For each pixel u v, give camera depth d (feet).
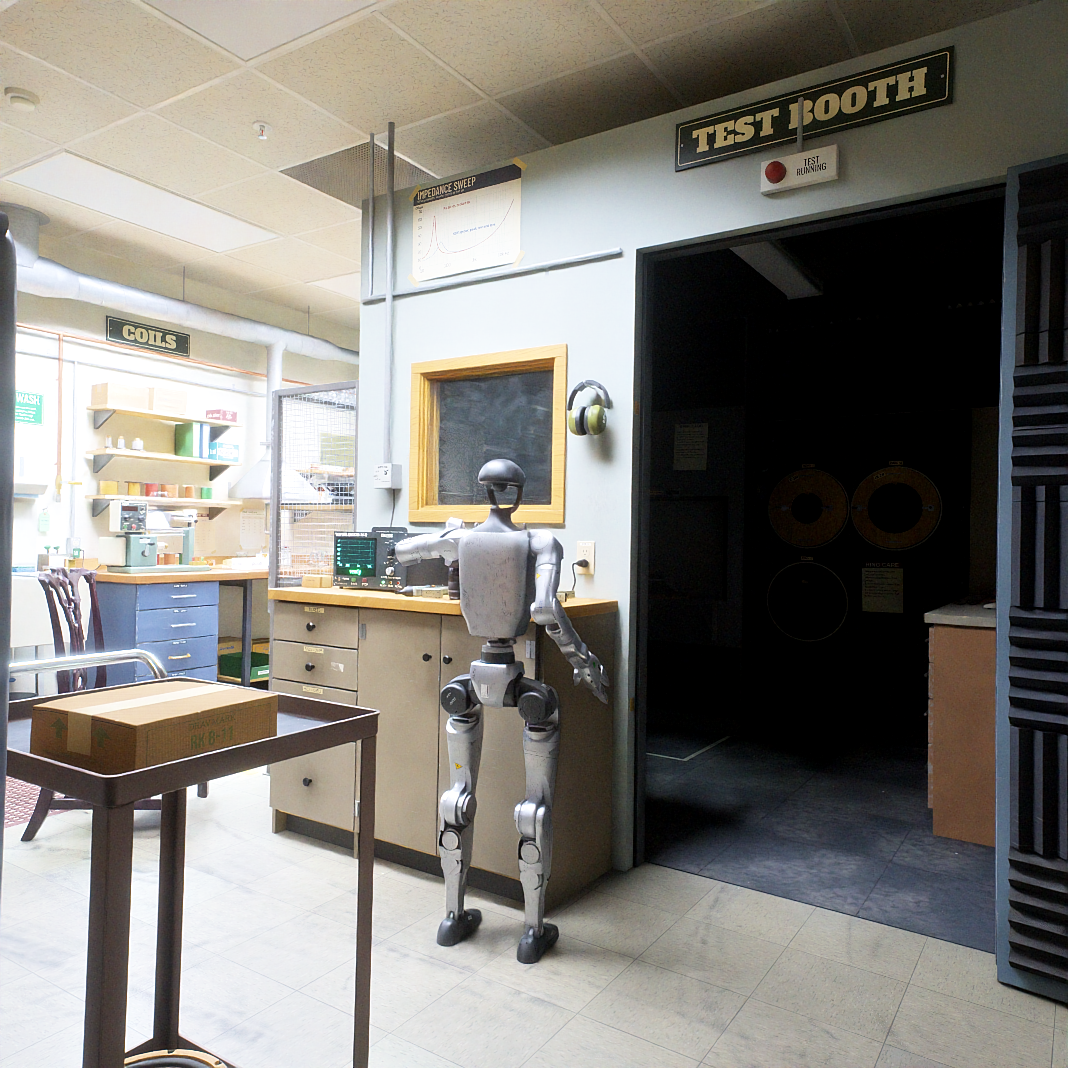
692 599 14.757
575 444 9.634
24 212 14.466
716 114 8.717
